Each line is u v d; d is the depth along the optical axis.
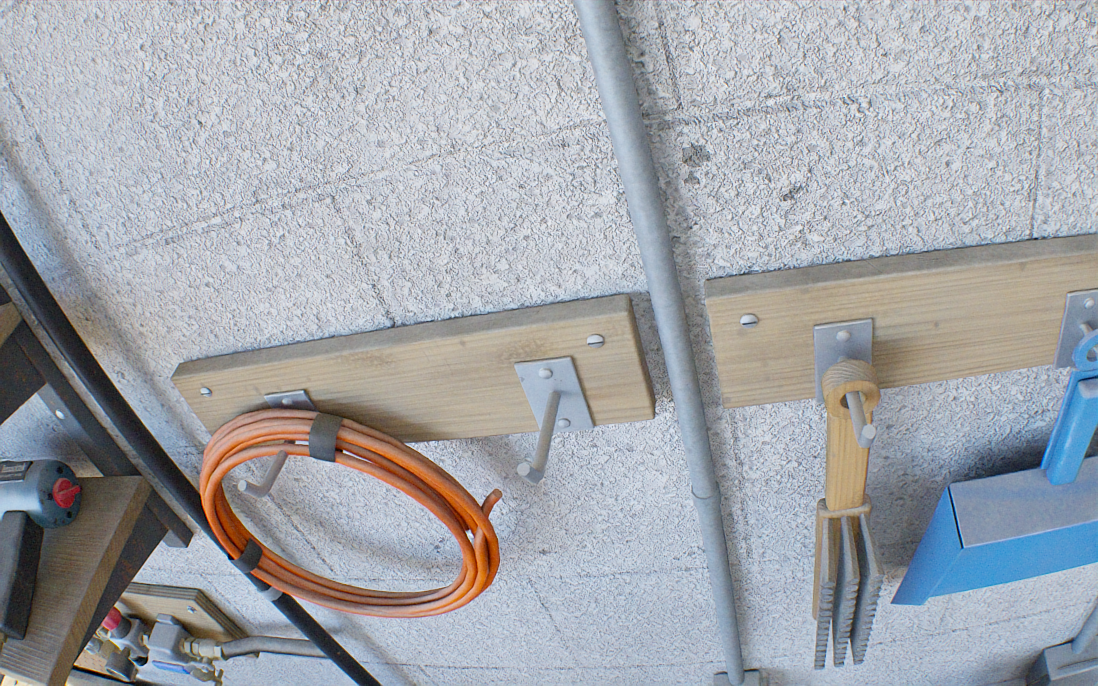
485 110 0.373
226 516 0.580
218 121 0.390
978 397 0.462
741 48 0.334
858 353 0.420
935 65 0.320
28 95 0.380
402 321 0.480
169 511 0.680
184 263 0.465
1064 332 0.386
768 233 0.402
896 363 0.425
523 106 0.369
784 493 0.550
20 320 0.489
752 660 0.751
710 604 0.673
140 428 0.549
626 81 0.336
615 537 0.610
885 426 0.491
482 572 0.557
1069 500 0.419
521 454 0.551
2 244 0.421
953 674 0.764
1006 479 0.450
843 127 0.352
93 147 0.406
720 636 0.716
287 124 0.388
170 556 0.764
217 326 0.502
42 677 0.451
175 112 0.387
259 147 0.400
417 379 0.482
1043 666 0.709
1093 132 0.320
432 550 0.658
